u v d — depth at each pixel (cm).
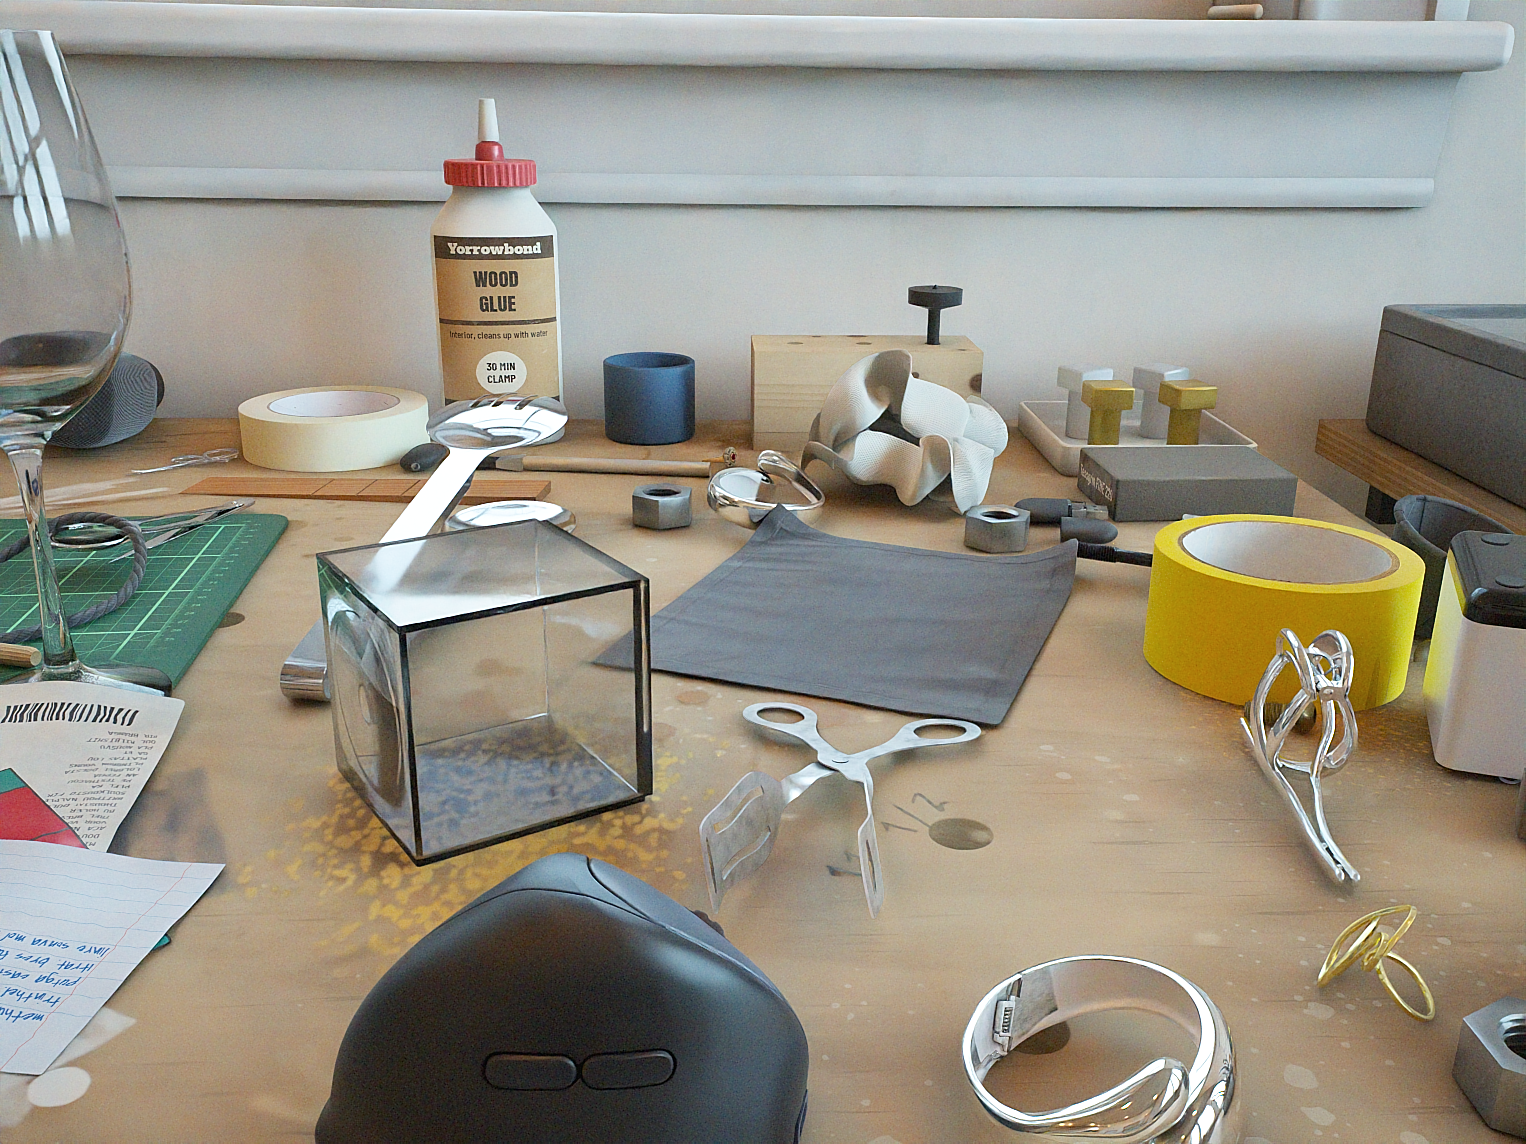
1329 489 105.2
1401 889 41.3
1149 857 42.8
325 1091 32.5
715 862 38.9
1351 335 101.4
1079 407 91.9
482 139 85.7
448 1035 27.6
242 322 97.6
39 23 86.3
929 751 49.4
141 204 94.7
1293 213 98.4
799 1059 29.7
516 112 92.3
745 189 95.0
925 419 78.4
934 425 78.5
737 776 47.5
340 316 97.7
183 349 98.0
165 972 36.8
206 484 80.8
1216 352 101.4
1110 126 94.4
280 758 48.4
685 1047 27.6
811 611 62.0
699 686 54.6
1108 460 78.8
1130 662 57.4
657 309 98.5
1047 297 99.5
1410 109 94.9
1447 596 49.8
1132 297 99.8
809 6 99.5
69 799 44.5
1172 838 43.9
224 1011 35.3
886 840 43.5
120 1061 33.5
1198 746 50.1
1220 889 41.1
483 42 87.7
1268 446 103.9
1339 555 58.2
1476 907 40.5
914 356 88.7
